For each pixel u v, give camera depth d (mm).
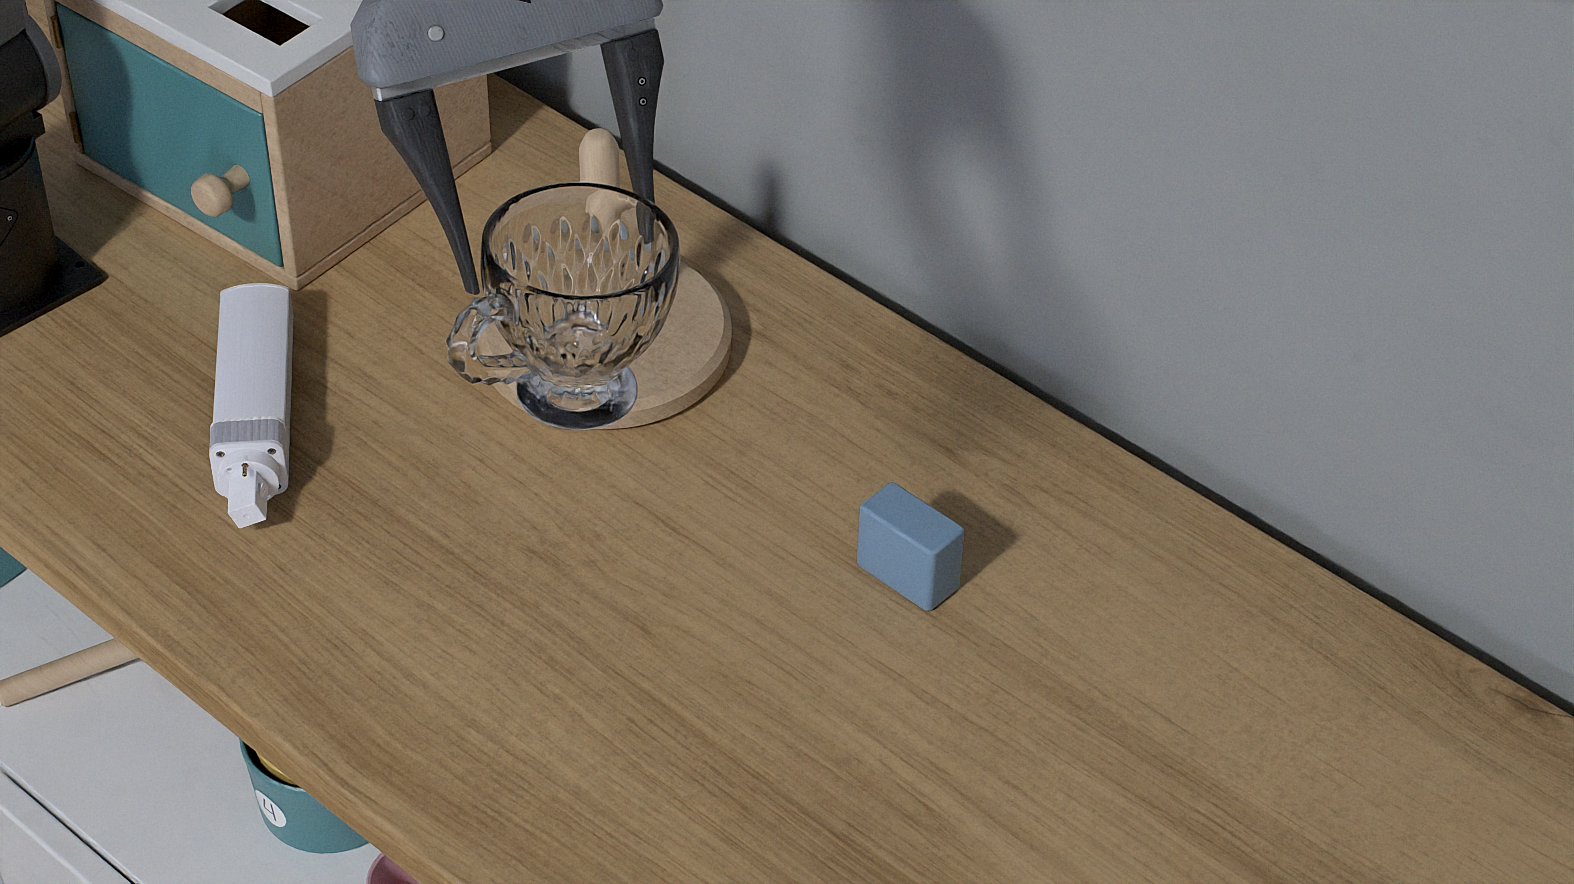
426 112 1047
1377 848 1220
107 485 1363
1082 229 1368
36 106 1404
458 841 1213
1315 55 1209
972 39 1352
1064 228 1377
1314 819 1231
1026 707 1274
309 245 1456
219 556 1331
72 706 1657
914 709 1272
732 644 1297
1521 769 1253
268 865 1577
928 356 1441
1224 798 1238
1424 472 1295
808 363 1435
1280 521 1380
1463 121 1173
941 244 1448
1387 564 1344
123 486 1363
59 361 1425
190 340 1438
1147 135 1304
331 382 1418
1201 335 1350
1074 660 1294
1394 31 1173
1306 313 1294
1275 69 1229
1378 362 1279
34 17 1634
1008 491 1372
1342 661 1297
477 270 1482
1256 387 1342
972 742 1258
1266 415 1348
